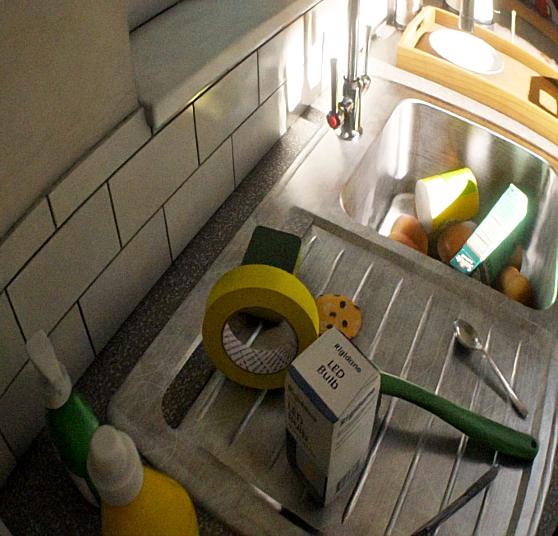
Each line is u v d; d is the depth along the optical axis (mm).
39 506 424
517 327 558
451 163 918
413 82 955
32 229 412
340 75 970
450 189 789
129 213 536
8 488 430
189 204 638
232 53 601
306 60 826
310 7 784
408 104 906
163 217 595
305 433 401
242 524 422
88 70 432
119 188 510
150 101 508
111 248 524
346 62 752
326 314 571
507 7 1397
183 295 606
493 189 885
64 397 365
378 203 910
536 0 1481
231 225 686
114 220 517
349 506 434
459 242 783
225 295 449
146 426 489
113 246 526
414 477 451
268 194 720
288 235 618
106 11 427
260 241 611
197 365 540
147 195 556
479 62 1008
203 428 495
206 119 619
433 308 585
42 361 332
